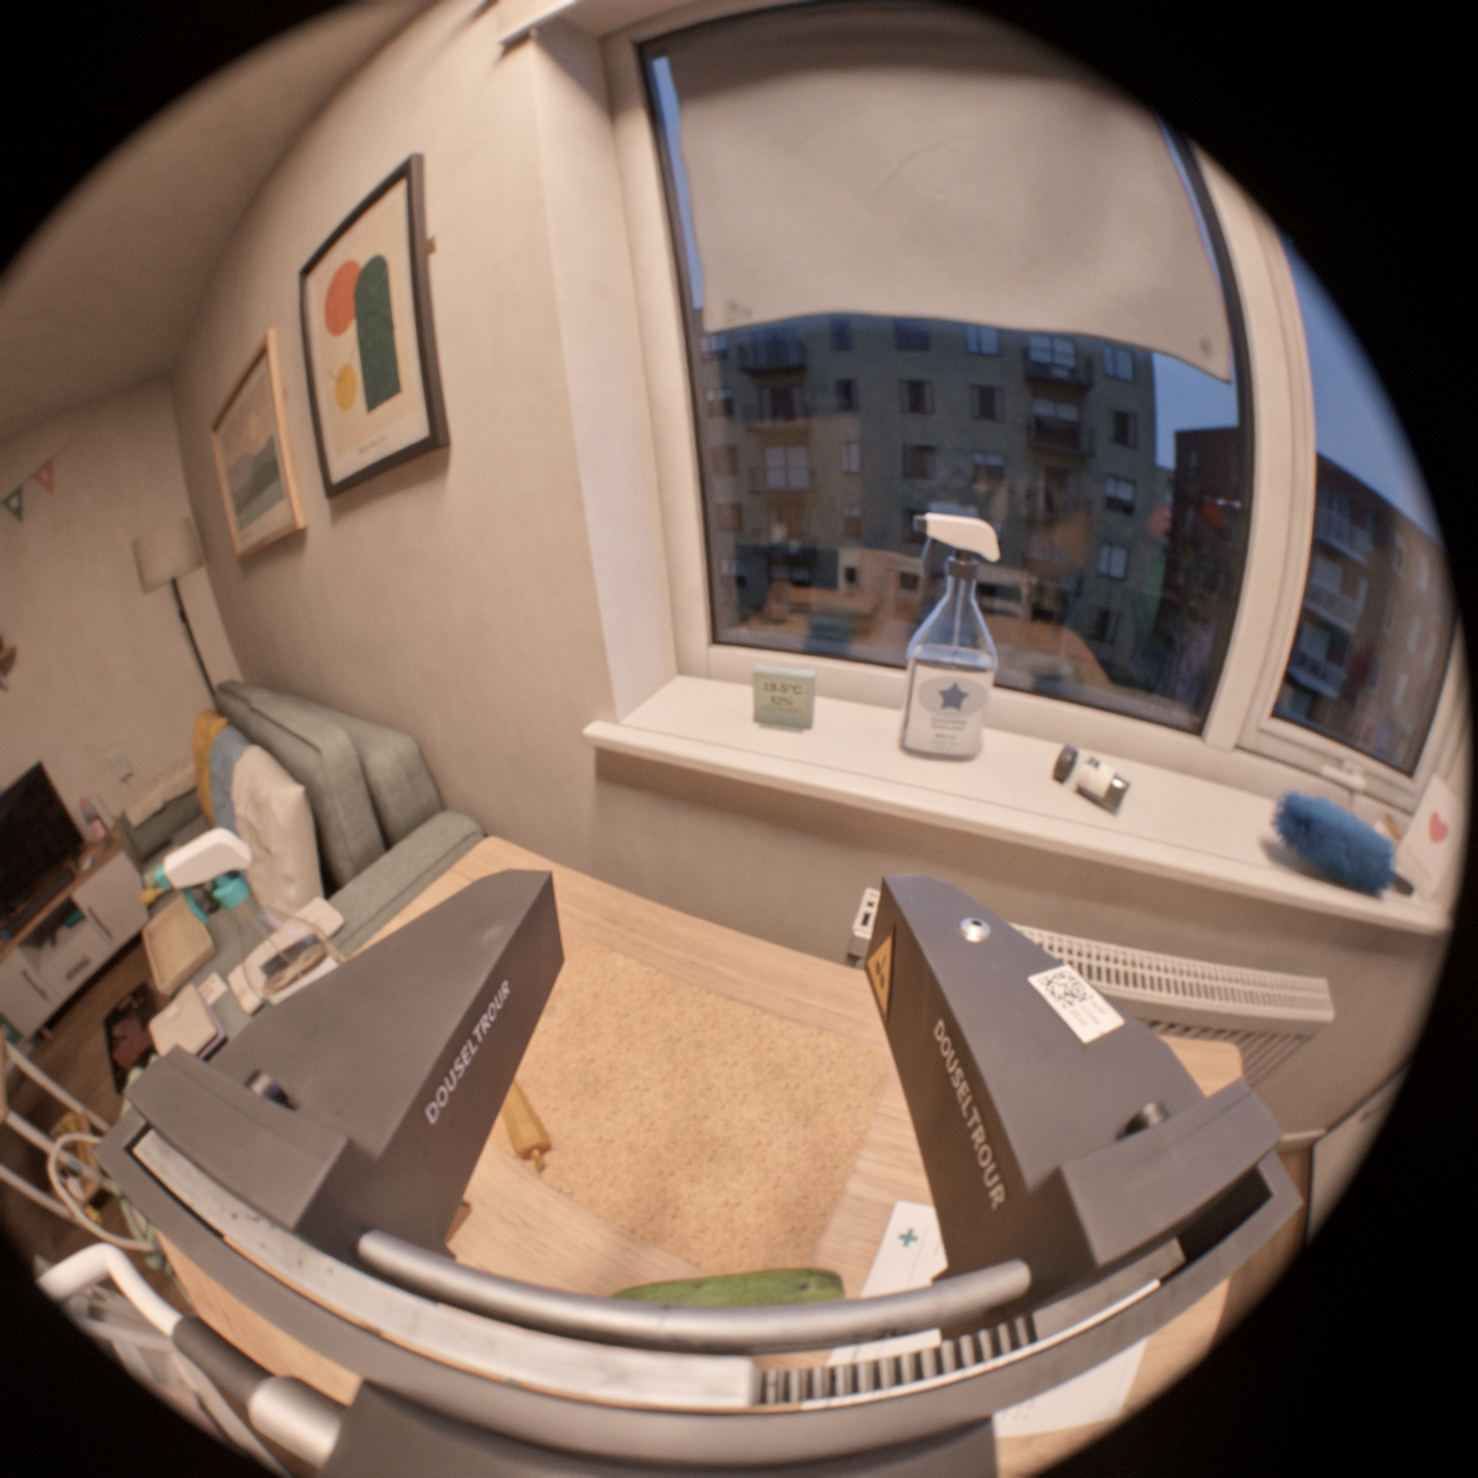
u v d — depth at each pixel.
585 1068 0.398
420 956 0.073
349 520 0.786
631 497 0.601
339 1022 0.056
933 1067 0.058
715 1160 0.312
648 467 0.616
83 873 1.043
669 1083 0.379
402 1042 0.054
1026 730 0.542
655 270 0.454
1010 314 0.302
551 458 0.516
